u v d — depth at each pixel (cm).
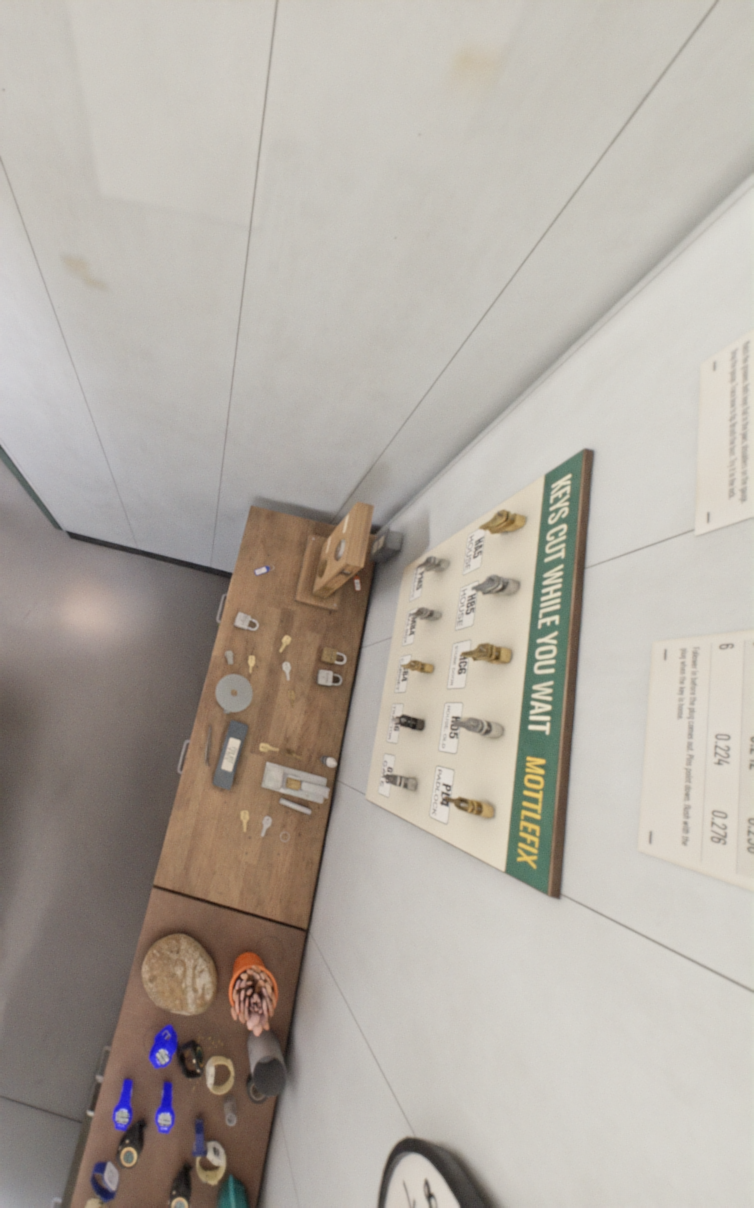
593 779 45.4
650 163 46.3
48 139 58.5
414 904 69.9
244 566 128.9
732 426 40.6
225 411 101.5
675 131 43.8
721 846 33.6
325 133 50.7
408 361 76.5
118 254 71.5
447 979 58.6
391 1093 63.8
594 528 53.6
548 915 46.5
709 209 48.5
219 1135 99.6
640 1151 33.8
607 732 45.2
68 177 62.3
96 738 205.0
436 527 96.9
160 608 218.6
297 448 107.7
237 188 58.2
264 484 127.7
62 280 79.0
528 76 42.9
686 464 44.2
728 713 35.3
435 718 75.3
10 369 107.2
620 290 58.1
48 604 218.7
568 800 47.6
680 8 37.2
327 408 92.2
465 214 54.6
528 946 47.9
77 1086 175.9
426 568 89.0
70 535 221.9
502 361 72.0
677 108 42.4
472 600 73.3
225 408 100.5
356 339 75.0
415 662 80.1
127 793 199.8
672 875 36.3
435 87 45.1
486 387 77.5
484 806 56.2
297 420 98.1
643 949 37.0
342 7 41.8
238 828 113.5
